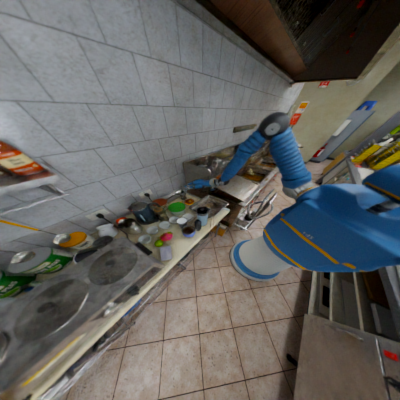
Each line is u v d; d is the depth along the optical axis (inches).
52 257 23.48
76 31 15.14
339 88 109.87
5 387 10.88
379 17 50.18
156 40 20.84
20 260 19.82
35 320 14.02
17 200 19.67
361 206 18.13
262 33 34.13
